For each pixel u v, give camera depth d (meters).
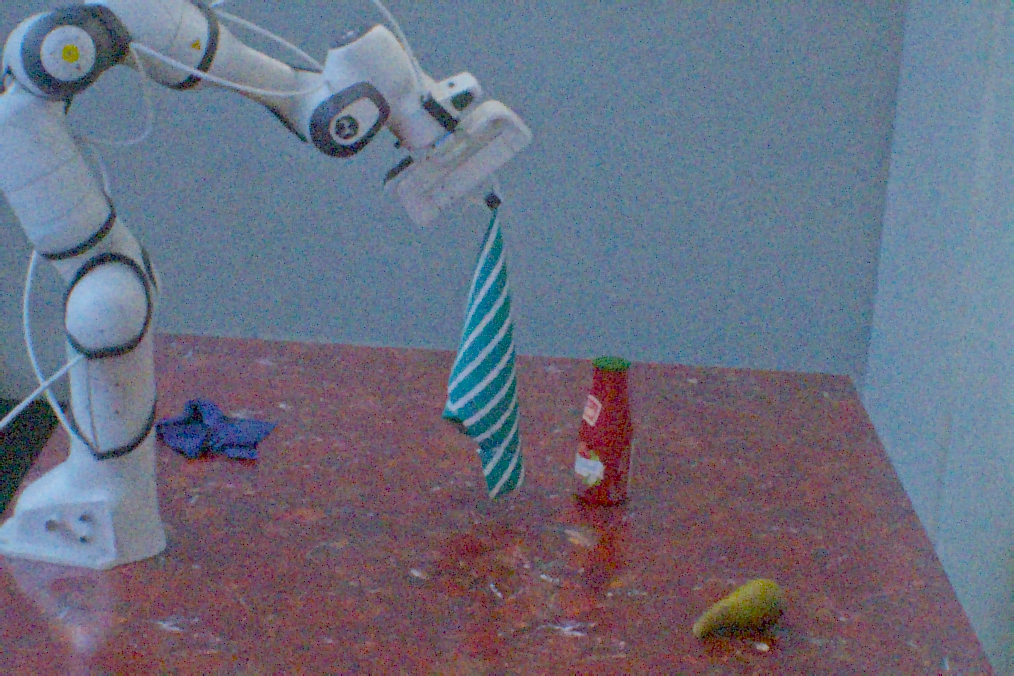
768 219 5.696
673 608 2.766
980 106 4.487
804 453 3.386
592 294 5.764
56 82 2.593
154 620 2.622
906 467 5.077
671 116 5.620
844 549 3.002
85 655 2.513
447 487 3.137
